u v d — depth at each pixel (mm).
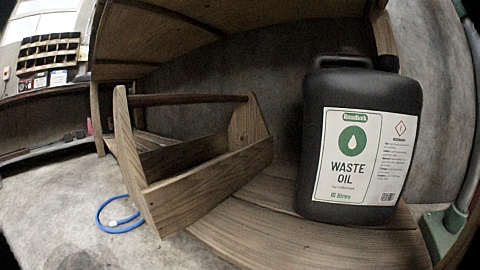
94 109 911
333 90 166
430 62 184
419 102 99
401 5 184
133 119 1743
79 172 647
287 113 610
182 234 390
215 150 536
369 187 156
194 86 900
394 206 135
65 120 930
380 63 171
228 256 163
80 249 172
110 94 1460
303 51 517
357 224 170
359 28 357
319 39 467
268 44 592
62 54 644
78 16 687
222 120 815
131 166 163
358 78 144
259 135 503
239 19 453
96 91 903
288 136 625
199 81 867
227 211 266
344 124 167
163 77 1107
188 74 917
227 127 804
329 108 174
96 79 856
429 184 236
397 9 208
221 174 284
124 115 171
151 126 1377
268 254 163
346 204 177
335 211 185
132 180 182
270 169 454
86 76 870
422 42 183
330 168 185
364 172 159
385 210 140
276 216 245
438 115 202
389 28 218
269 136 468
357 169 164
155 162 345
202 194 245
